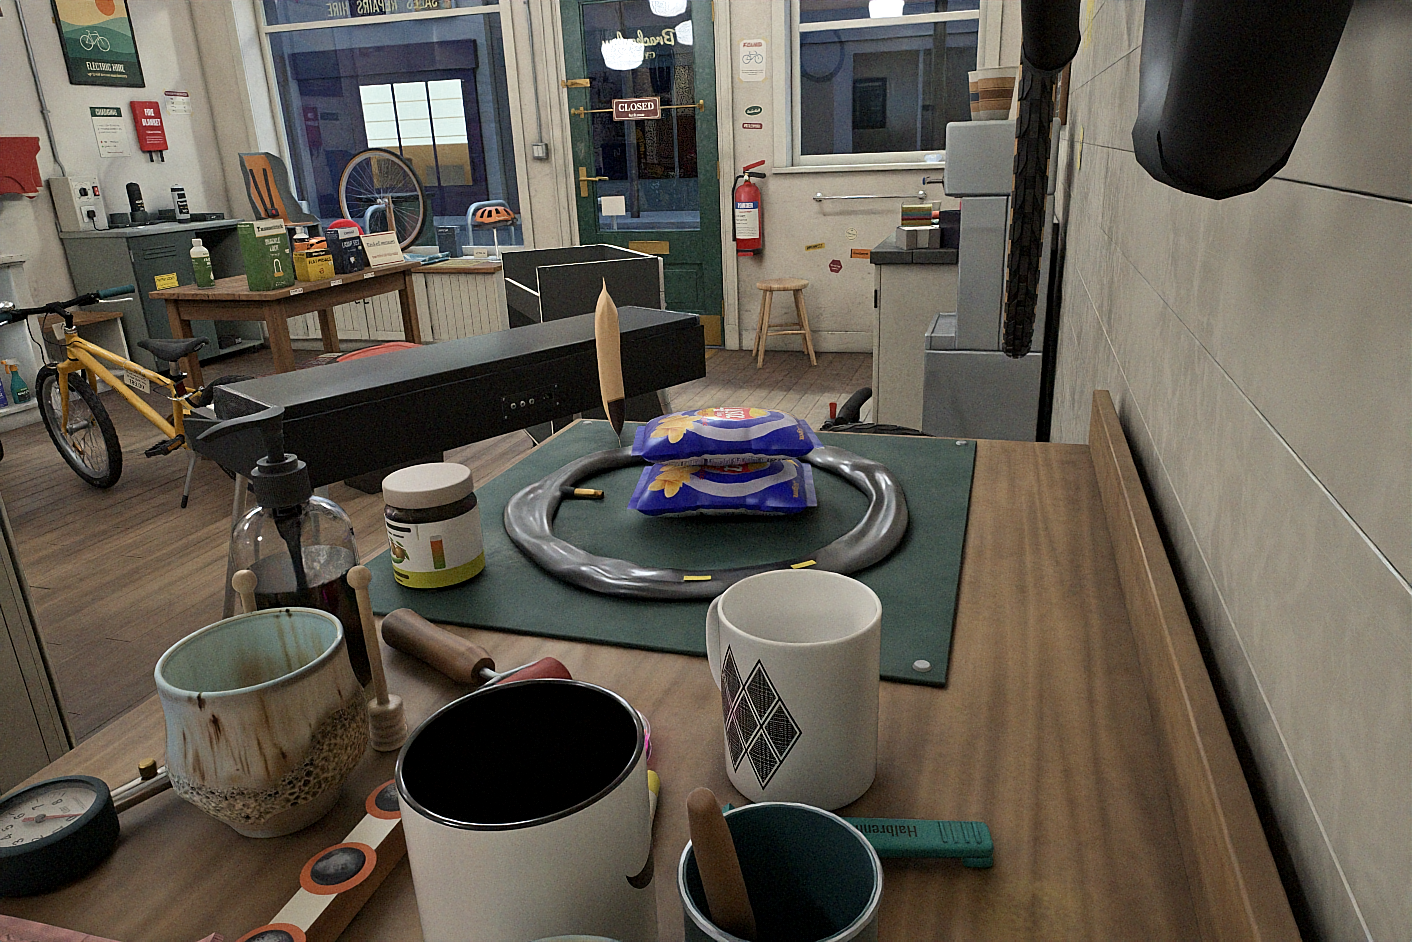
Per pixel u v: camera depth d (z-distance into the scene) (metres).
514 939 0.302
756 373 5.096
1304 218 0.401
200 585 2.808
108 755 0.532
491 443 4.061
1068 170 2.171
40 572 2.945
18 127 5.072
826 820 0.338
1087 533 0.770
